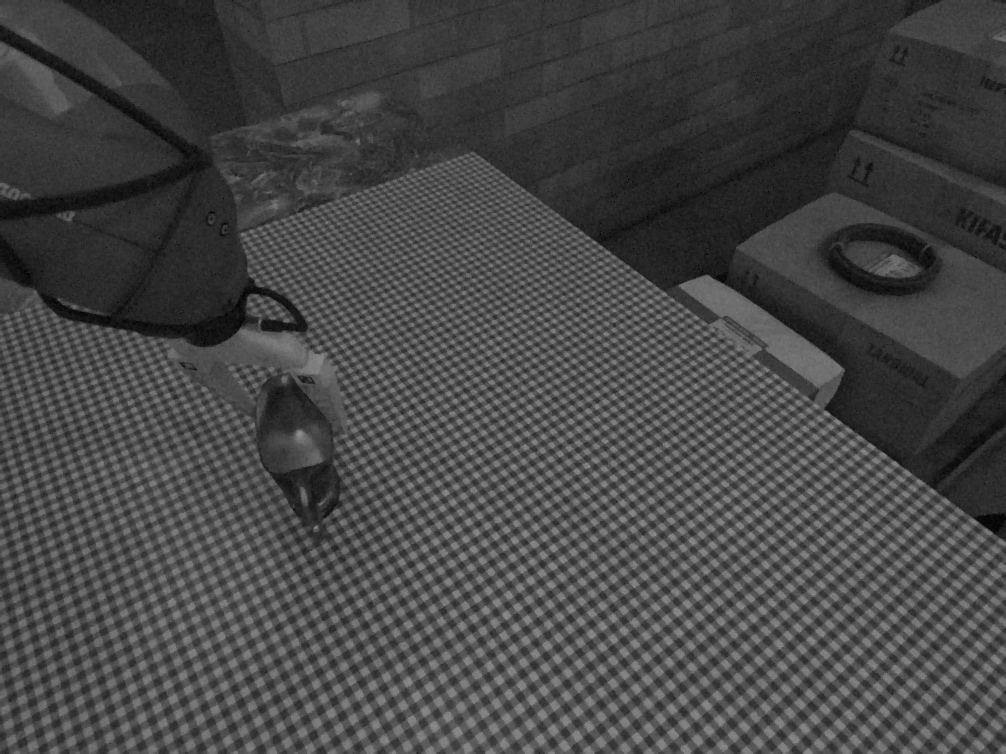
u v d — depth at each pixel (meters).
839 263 1.296
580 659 0.631
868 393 1.282
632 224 2.534
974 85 1.305
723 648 0.637
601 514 0.734
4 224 0.310
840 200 1.489
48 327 0.939
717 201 2.646
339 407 0.650
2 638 0.648
